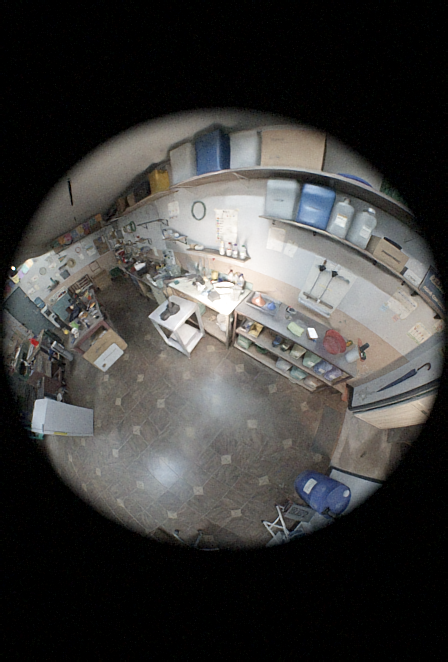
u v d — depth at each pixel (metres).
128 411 1.335
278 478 0.833
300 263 0.972
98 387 1.481
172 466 0.952
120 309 2.705
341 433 1.033
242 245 1.106
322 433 1.106
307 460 0.919
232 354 1.953
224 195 0.863
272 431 1.240
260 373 1.749
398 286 0.427
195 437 1.219
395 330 0.585
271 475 0.873
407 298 0.393
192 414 1.404
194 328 2.087
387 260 0.346
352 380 1.301
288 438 1.155
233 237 1.191
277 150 0.267
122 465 0.823
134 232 2.208
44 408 0.458
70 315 1.487
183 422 1.332
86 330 1.323
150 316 1.429
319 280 0.941
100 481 0.544
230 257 1.252
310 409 1.353
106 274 3.308
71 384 1.397
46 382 0.921
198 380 1.698
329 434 1.071
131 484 0.674
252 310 1.323
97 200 1.011
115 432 1.103
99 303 2.456
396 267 0.318
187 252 1.773
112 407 1.326
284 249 0.977
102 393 1.432
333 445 0.957
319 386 1.542
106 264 3.426
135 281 2.476
